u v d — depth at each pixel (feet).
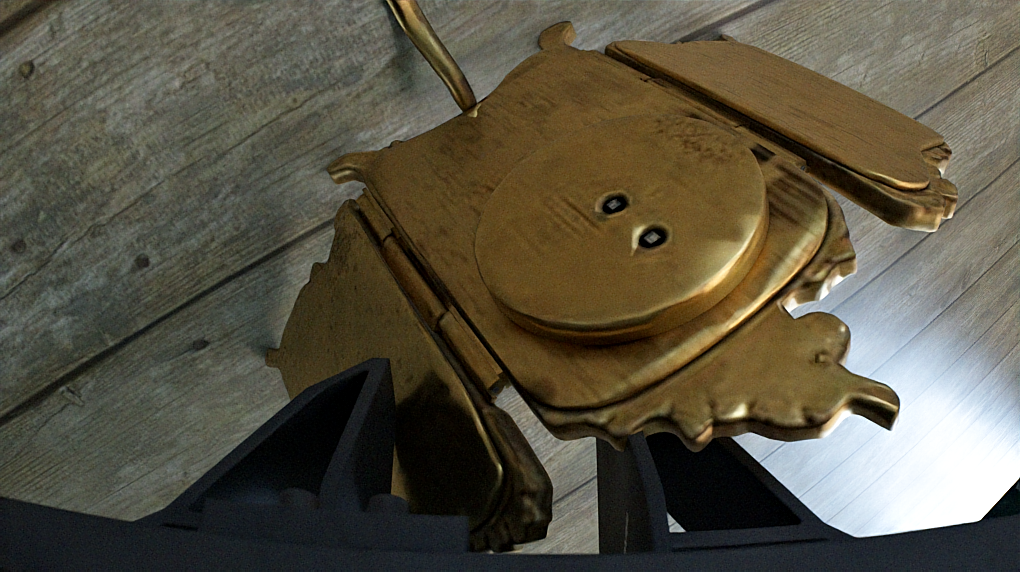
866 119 0.462
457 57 0.570
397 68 0.552
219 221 0.548
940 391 1.575
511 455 0.331
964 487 2.429
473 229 0.434
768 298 0.324
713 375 0.312
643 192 0.377
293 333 0.566
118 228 0.509
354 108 0.553
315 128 0.547
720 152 0.376
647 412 0.311
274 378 0.652
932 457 1.868
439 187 0.478
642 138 0.408
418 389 0.397
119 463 0.616
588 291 0.344
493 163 0.474
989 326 1.547
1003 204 1.232
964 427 1.906
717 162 0.372
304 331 0.546
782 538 0.282
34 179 0.455
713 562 0.164
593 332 0.336
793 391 0.291
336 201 0.589
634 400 0.319
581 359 0.339
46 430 0.559
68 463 0.587
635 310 0.326
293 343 0.563
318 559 0.164
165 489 0.657
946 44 0.870
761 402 0.294
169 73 0.469
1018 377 2.009
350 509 0.286
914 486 1.931
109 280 0.525
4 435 0.539
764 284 0.328
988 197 1.176
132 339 0.561
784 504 0.297
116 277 0.527
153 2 0.437
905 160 0.393
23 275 0.485
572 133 0.436
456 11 0.548
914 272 1.153
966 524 0.166
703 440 0.300
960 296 1.332
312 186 0.571
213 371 0.616
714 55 0.557
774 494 0.301
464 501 0.348
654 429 0.316
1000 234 1.297
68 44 0.420
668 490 0.376
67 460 0.585
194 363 0.603
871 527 1.909
